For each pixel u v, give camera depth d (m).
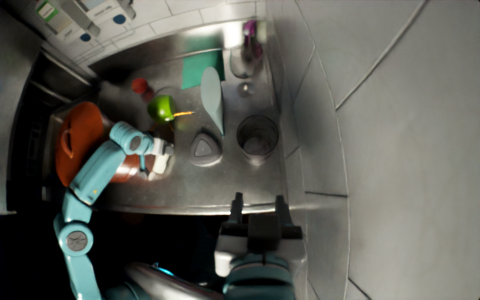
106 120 0.465
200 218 1.250
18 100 0.300
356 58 0.130
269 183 0.604
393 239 0.093
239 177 0.619
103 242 1.514
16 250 1.201
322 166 0.259
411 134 0.080
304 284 0.345
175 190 0.633
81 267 0.274
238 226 0.198
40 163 0.765
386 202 0.108
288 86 0.431
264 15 0.572
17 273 0.984
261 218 0.182
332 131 0.213
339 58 0.161
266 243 0.160
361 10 0.098
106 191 0.663
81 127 0.417
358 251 0.143
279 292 0.115
